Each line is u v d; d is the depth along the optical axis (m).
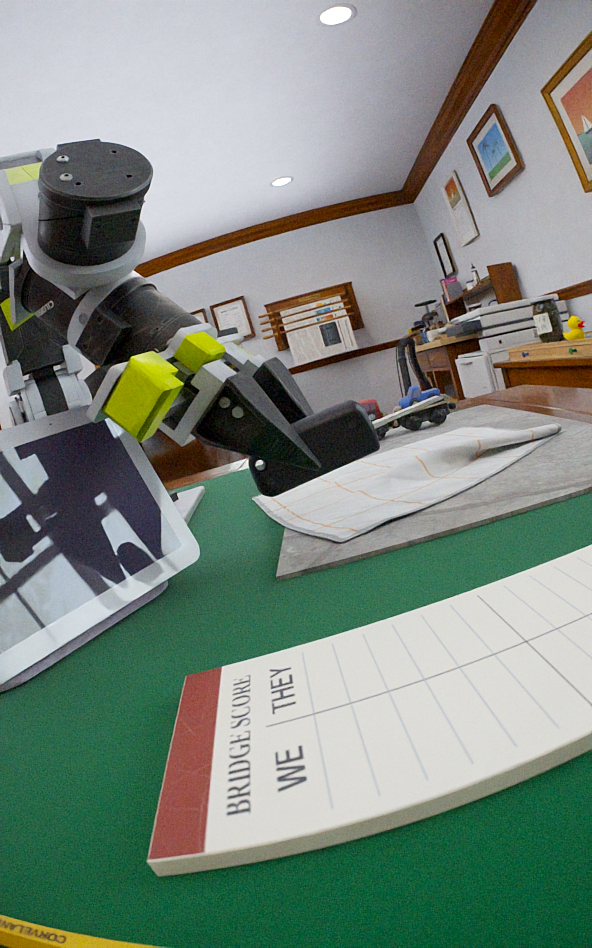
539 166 2.131
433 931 0.070
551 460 0.330
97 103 1.835
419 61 2.074
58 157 0.206
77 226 0.217
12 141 1.848
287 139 2.865
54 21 1.149
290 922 0.080
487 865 0.081
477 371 2.684
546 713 0.110
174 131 2.372
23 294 0.273
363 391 4.975
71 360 0.475
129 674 0.211
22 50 1.237
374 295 4.770
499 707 0.119
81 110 1.842
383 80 2.264
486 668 0.137
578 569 0.172
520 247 2.775
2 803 0.134
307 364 4.914
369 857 0.093
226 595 0.275
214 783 0.121
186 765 0.131
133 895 0.093
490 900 0.072
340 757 0.120
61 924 0.084
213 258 4.732
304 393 4.998
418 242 4.634
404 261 4.683
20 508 0.252
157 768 0.142
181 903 0.089
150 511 0.314
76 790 0.137
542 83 1.695
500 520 0.262
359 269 4.719
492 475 0.335
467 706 0.124
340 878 0.089
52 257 0.236
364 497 0.372
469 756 0.106
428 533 0.269
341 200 4.423
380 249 4.666
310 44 1.797
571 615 0.146
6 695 0.216
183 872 0.098
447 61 2.087
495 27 1.662
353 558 0.270
